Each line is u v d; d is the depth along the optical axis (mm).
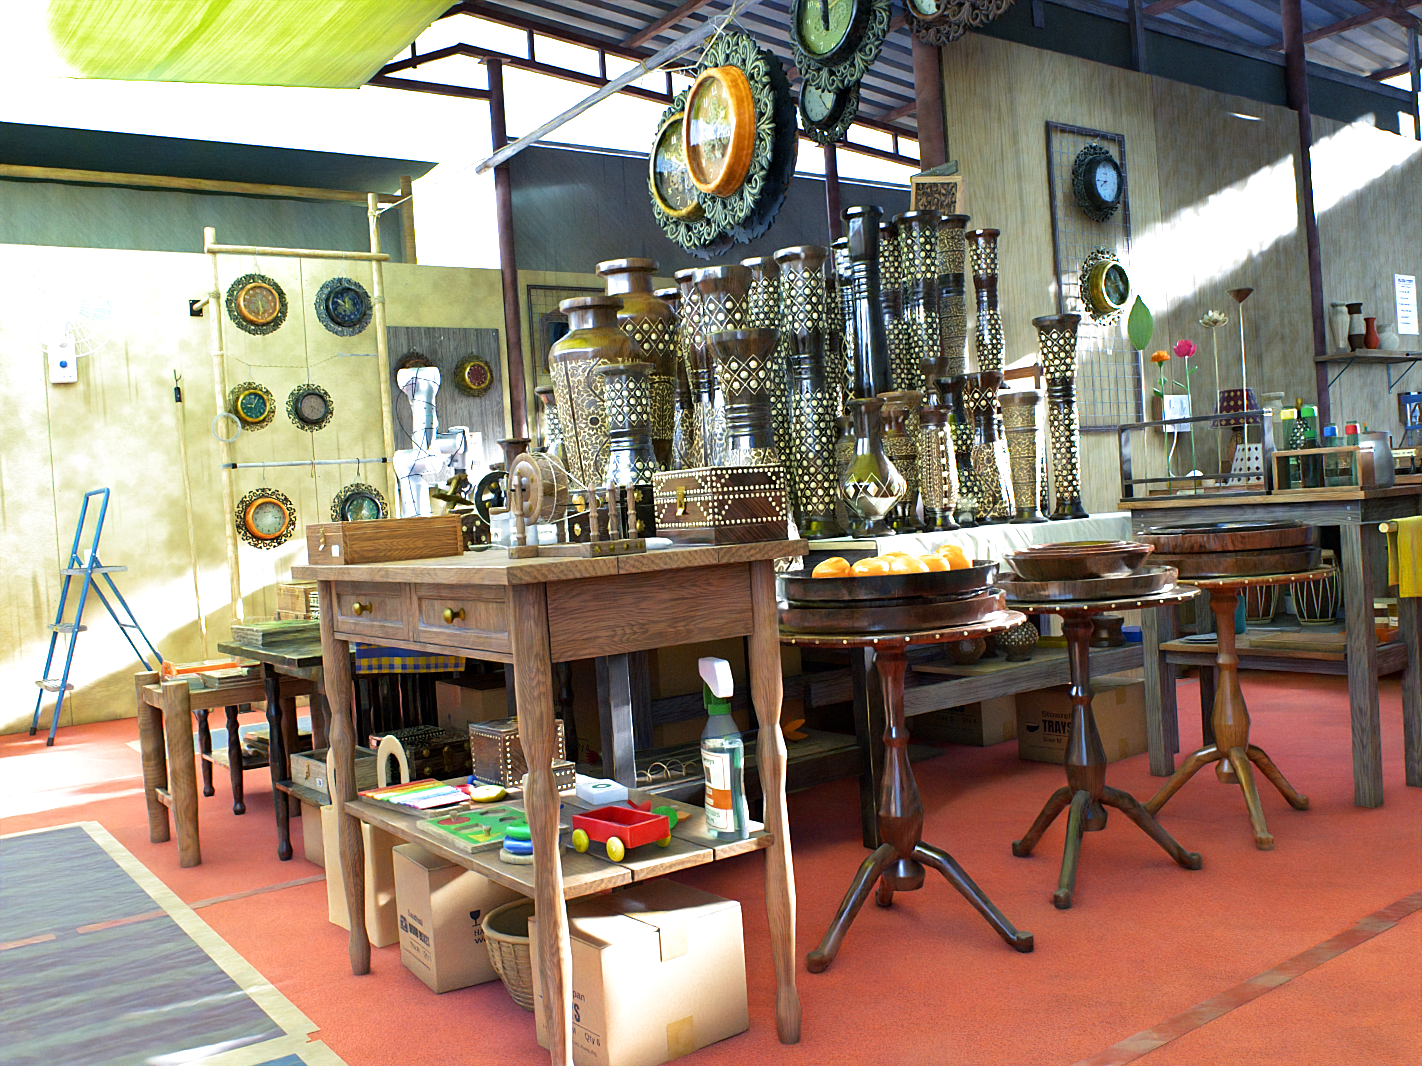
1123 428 3424
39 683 5473
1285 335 5691
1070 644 2581
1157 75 5269
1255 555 2702
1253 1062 1716
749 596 1870
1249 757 2899
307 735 3902
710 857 1817
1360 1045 1739
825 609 2125
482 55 7045
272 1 5003
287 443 6390
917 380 3852
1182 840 2799
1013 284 4651
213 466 6180
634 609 1757
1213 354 5364
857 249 3653
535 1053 1919
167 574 6046
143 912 2776
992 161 4603
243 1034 2056
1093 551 2454
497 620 1743
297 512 6412
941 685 3171
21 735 5583
